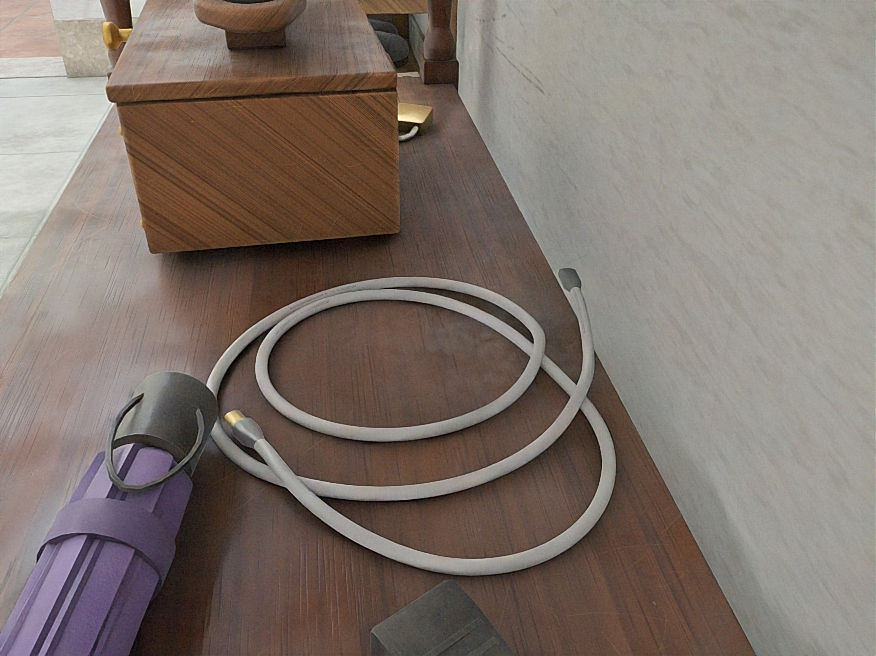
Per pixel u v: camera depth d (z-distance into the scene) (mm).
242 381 474
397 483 406
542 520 386
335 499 396
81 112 1437
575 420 448
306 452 424
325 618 339
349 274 580
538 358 474
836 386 323
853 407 313
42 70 1637
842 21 302
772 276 364
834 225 316
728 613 343
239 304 545
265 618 339
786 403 360
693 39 422
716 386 426
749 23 367
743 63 375
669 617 341
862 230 300
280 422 444
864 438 308
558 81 667
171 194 554
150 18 654
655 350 505
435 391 468
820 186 323
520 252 611
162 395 388
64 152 1279
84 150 1287
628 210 532
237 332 517
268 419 446
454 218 659
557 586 354
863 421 307
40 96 1509
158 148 534
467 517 387
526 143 788
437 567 355
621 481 409
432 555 359
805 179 333
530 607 345
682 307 461
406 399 462
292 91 531
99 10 1552
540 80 721
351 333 517
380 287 559
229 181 557
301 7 559
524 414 452
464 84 1101
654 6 468
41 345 502
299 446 428
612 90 545
